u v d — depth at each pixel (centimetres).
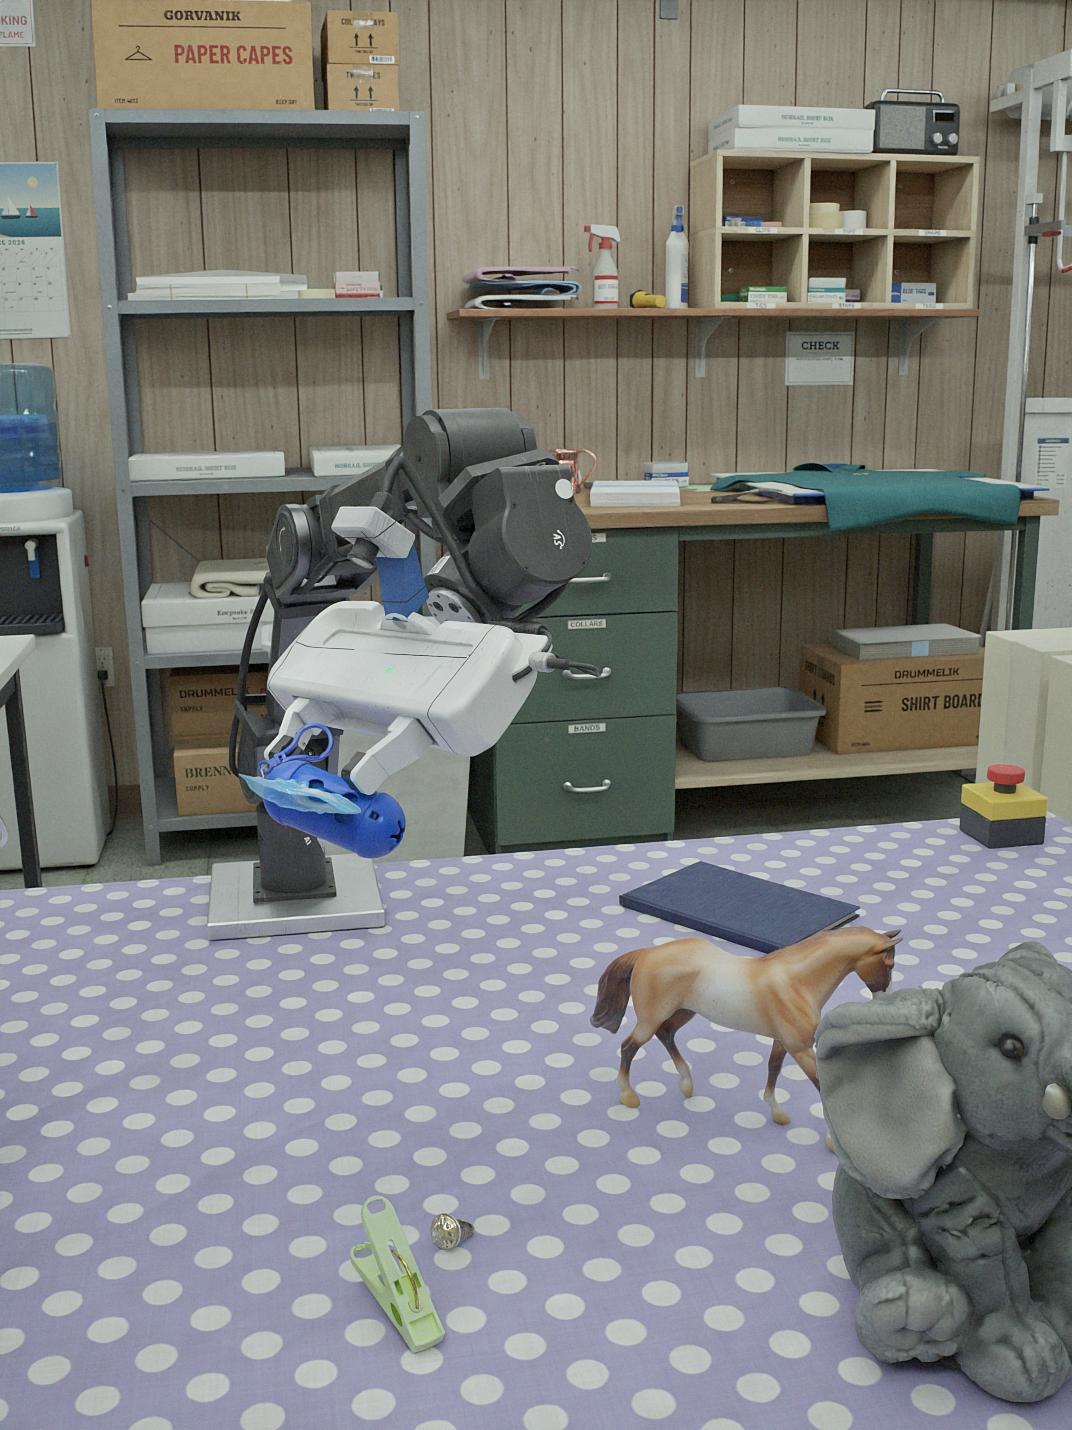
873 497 334.5
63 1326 75.8
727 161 363.7
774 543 407.9
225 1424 68.6
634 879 142.0
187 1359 73.3
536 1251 82.3
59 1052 107.0
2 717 338.6
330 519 106.7
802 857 147.6
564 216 374.4
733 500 342.1
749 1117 96.8
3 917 133.7
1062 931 127.4
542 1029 110.2
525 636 80.4
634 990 95.5
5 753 340.8
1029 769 215.1
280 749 83.9
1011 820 148.9
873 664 371.0
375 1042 108.3
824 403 400.3
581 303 381.0
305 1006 114.6
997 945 124.6
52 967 122.3
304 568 110.8
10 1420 68.7
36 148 346.8
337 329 371.0
